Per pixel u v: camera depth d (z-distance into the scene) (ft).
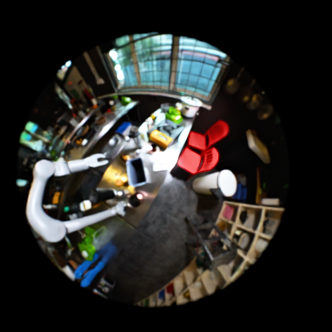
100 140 5.987
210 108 2.113
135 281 1.961
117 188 1.766
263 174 1.462
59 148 3.030
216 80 0.970
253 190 2.062
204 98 1.996
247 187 2.559
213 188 2.200
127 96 3.466
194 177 4.195
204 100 1.909
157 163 1.805
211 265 0.830
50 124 6.872
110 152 4.441
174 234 3.265
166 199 3.964
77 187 4.659
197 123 3.258
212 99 1.664
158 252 2.929
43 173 0.267
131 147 2.118
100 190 1.243
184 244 2.966
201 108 2.381
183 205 3.763
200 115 2.734
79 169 0.737
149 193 1.671
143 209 1.565
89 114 3.761
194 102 1.715
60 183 1.956
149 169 1.852
